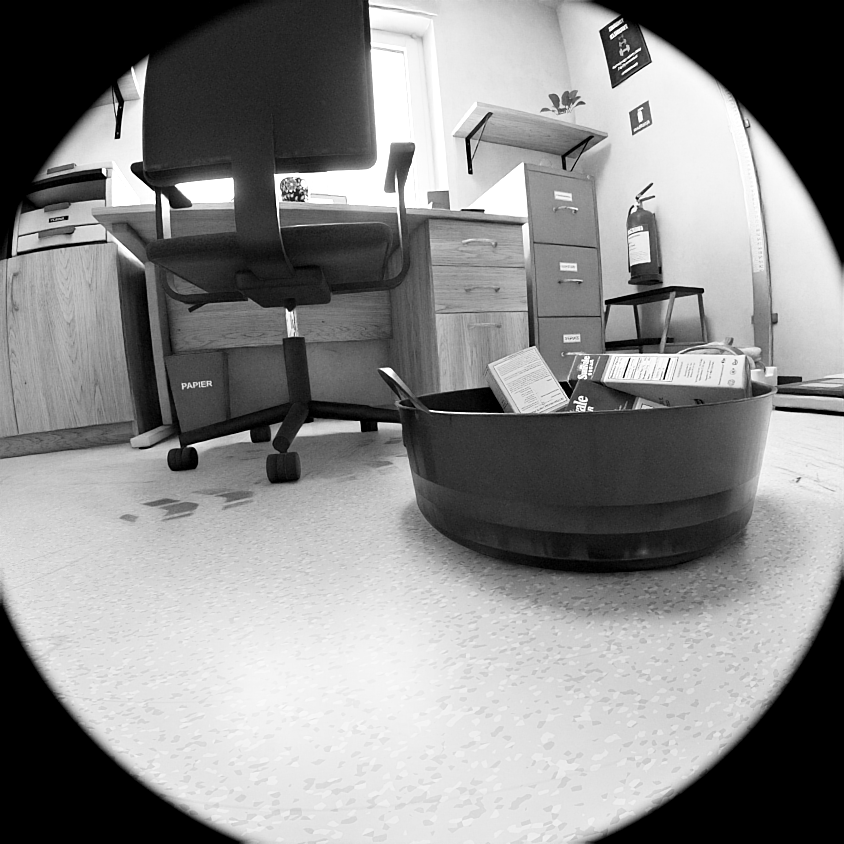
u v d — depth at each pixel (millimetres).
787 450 590
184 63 563
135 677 218
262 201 613
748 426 277
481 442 313
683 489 273
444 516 373
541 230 1645
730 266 1665
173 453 808
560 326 1725
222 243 675
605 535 287
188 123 590
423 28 2059
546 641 238
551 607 273
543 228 1648
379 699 203
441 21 2003
